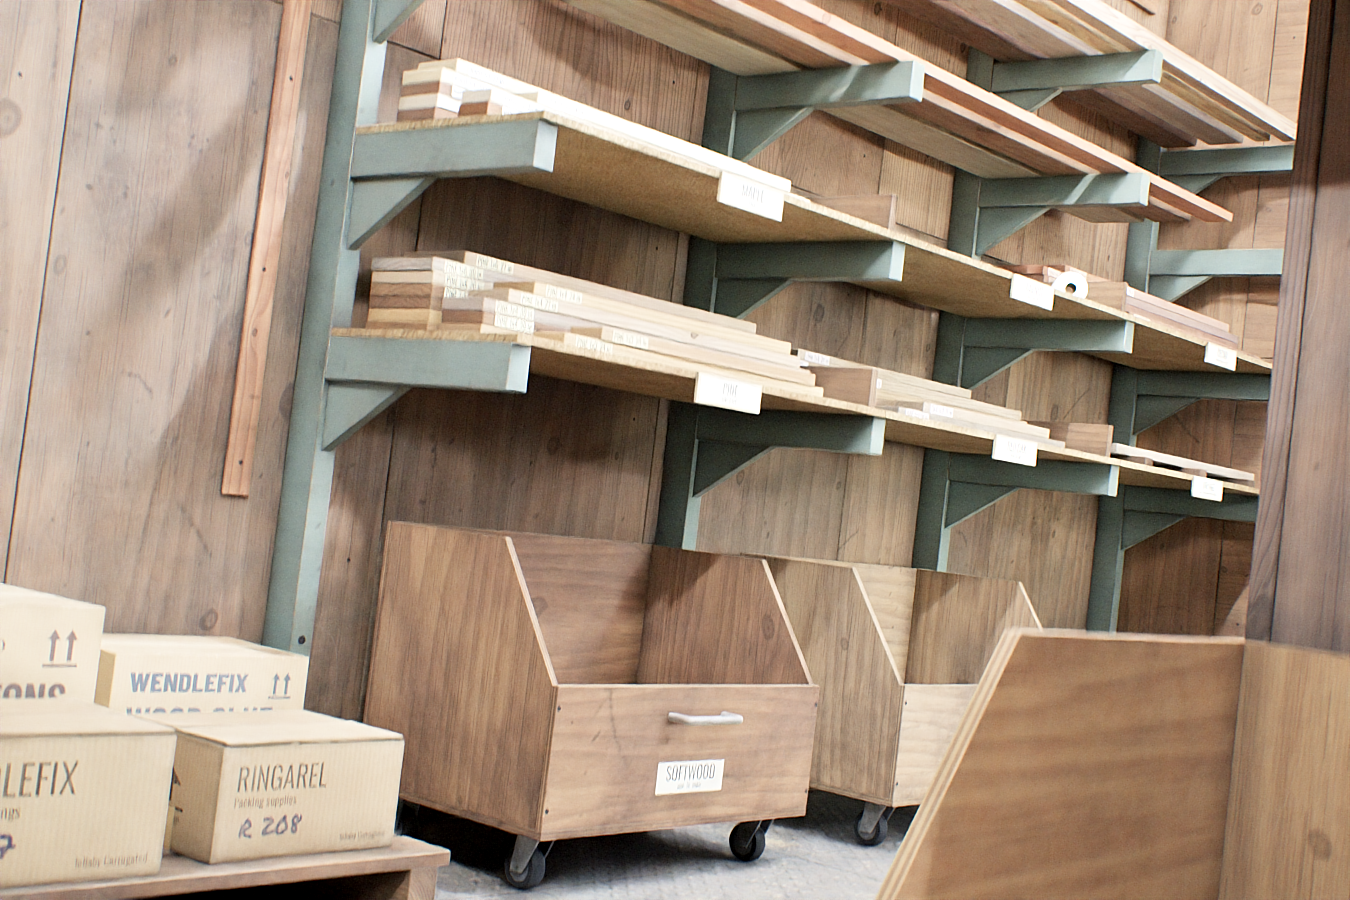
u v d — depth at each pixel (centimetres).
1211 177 440.6
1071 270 387.8
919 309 382.3
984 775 101.2
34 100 225.0
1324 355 131.4
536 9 290.6
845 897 261.8
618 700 244.7
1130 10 447.2
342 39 259.7
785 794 275.6
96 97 231.5
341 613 267.5
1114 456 373.0
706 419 315.9
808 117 348.2
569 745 237.8
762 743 270.3
